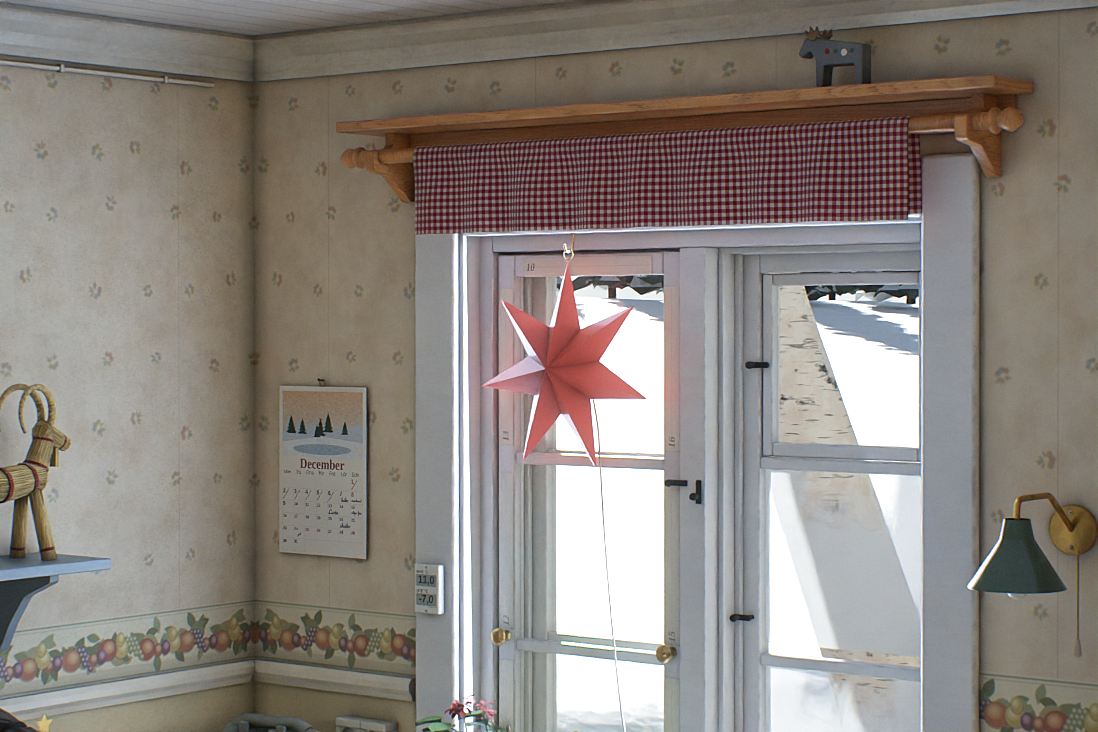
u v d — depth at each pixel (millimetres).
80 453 4490
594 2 4220
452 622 4506
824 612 4226
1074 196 3726
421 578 4527
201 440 4739
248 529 4845
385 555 4637
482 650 4552
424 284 4539
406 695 4591
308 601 4767
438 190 4396
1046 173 3755
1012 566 3528
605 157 4161
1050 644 3760
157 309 4642
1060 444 3745
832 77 3997
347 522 4686
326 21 4529
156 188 4638
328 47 4663
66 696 4441
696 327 4235
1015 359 3792
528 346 4380
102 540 4535
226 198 4789
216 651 4776
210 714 4764
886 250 4048
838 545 4207
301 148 4765
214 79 4760
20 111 4370
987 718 3830
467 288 4515
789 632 4272
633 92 4253
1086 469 3719
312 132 4746
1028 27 3771
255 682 4863
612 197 4156
